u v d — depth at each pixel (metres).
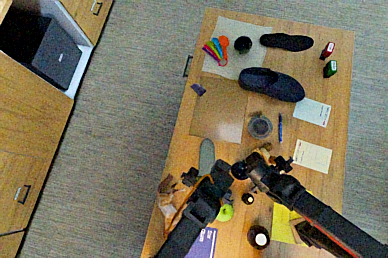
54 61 1.721
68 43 1.826
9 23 1.681
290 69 1.055
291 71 1.052
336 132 0.975
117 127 1.953
